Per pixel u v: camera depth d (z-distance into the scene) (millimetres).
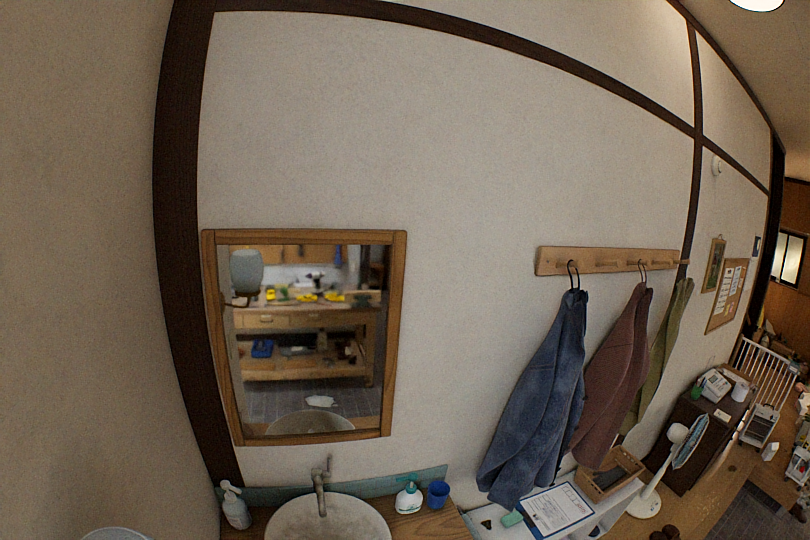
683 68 869
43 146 208
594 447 960
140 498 345
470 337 844
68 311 275
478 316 833
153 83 470
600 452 950
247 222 623
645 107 837
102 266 367
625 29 749
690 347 1375
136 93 413
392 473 911
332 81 597
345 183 659
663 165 928
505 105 708
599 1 700
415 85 643
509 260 817
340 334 727
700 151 993
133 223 471
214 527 644
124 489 309
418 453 914
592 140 805
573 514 997
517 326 882
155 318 562
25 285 195
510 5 642
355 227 688
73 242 291
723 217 1194
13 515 82
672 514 1129
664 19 788
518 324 882
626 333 881
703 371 1606
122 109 378
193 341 642
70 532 151
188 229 586
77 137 274
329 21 559
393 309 736
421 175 698
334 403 770
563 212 831
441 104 669
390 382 785
